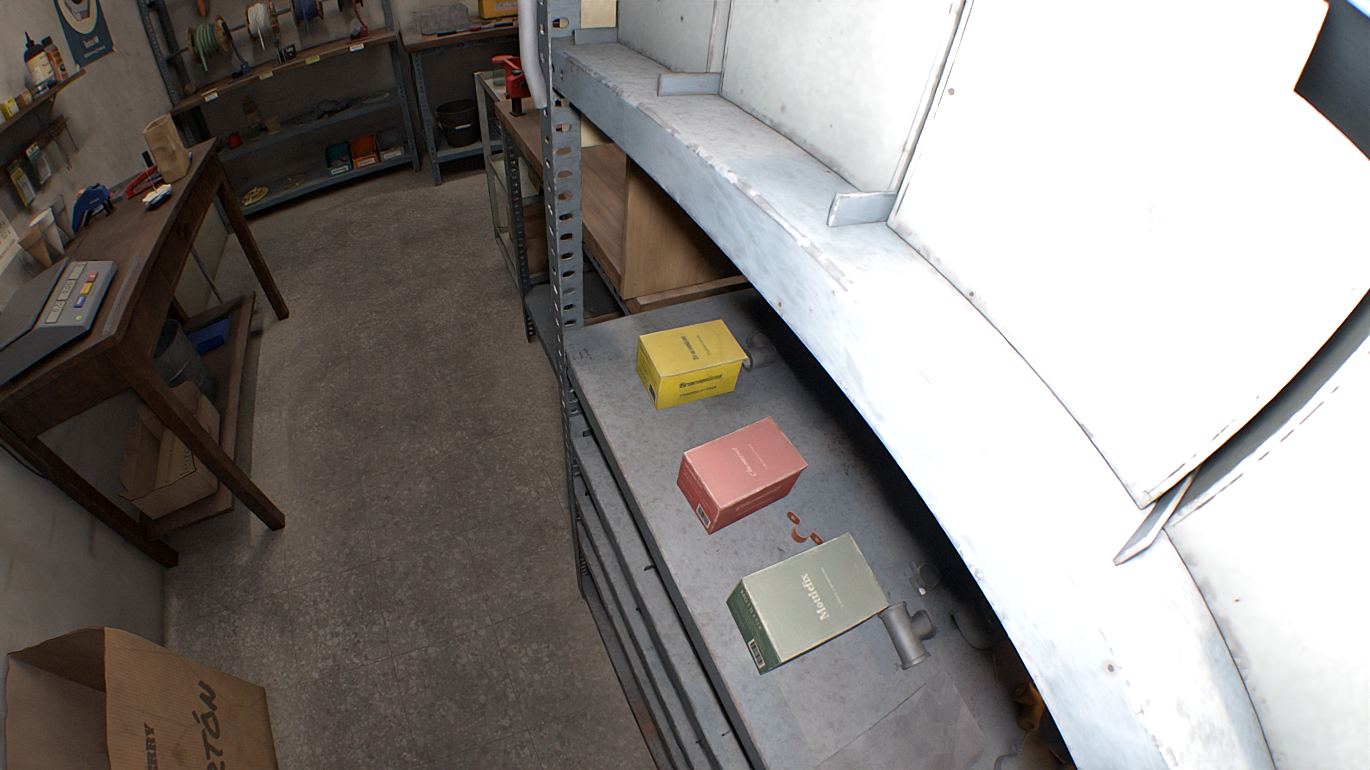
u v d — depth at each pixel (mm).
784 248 179
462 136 2518
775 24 190
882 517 504
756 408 577
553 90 384
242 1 1635
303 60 1830
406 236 2341
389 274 2161
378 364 1842
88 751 689
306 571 1374
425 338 1923
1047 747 358
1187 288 78
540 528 1497
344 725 1142
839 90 177
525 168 1754
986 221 135
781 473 464
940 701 391
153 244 890
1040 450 120
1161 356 91
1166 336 88
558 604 1372
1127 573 98
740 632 434
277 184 2559
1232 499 79
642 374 583
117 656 647
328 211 2528
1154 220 80
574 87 310
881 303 150
